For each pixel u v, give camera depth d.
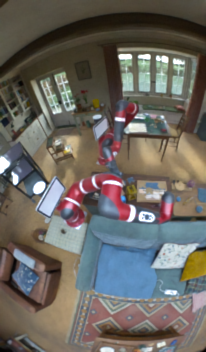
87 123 3.201
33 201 2.150
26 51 0.891
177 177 2.092
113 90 2.512
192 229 0.803
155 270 0.940
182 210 1.020
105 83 2.448
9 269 0.966
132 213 0.529
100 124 1.063
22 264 1.035
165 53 1.842
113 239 1.058
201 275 0.679
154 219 0.564
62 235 1.376
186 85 2.418
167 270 0.902
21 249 1.134
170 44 1.181
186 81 2.313
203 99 1.991
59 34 0.745
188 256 0.804
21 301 0.612
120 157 2.651
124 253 1.129
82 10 0.354
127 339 0.369
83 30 0.723
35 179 2.388
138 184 1.203
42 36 0.727
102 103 2.947
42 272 1.041
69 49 1.717
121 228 0.959
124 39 1.413
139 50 1.980
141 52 2.034
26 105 3.001
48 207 0.667
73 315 0.851
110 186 0.538
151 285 0.829
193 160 2.271
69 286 1.204
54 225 1.477
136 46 1.508
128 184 1.234
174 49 1.288
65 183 2.434
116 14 0.482
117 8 0.355
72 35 0.786
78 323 0.742
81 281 0.867
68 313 0.874
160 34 1.053
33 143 3.258
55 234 1.391
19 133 2.646
